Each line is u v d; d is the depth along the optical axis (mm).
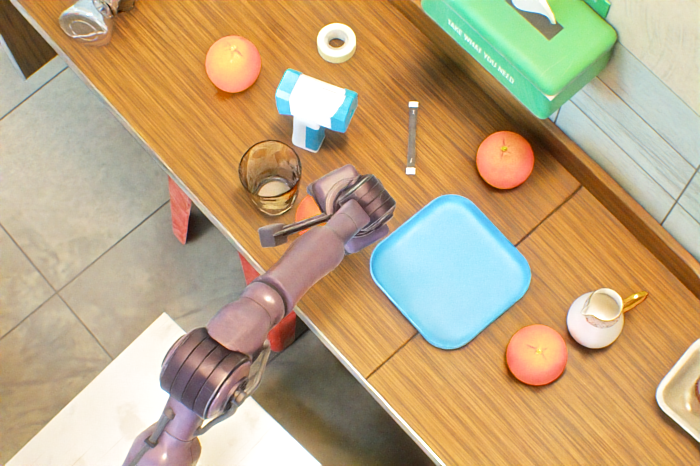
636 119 1397
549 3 1297
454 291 1568
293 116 1661
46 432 1623
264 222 1609
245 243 1599
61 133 2501
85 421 1627
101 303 2372
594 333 1471
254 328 1109
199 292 2375
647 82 1317
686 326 1545
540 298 1563
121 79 1688
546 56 1275
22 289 2386
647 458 1488
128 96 1678
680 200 1444
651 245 1562
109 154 2481
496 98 1648
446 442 1502
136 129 1661
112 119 2509
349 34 1681
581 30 1285
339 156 1639
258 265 1589
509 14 1294
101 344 2344
